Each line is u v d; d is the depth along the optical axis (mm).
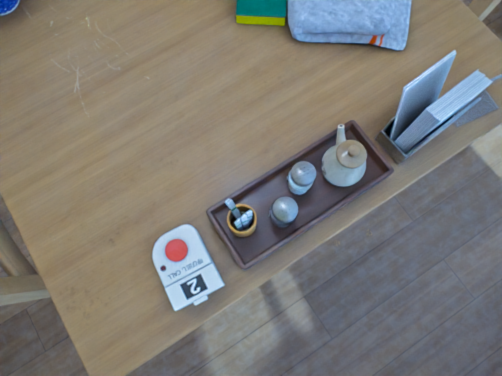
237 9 588
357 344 1138
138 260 505
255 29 606
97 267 503
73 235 515
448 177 1283
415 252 1213
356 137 543
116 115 565
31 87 579
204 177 537
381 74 581
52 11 618
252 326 1154
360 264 1204
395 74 581
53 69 588
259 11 587
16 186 535
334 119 560
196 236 487
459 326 1150
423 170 537
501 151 1307
